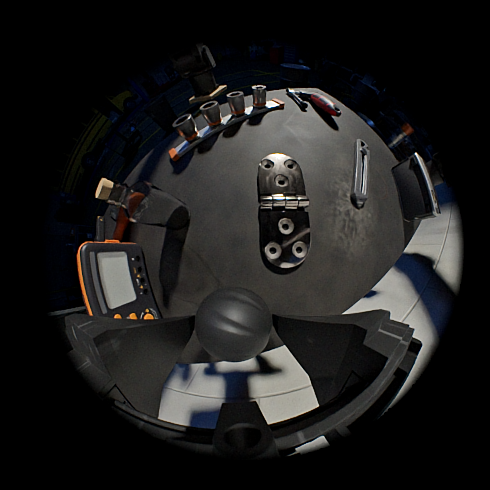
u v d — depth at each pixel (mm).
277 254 114
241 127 122
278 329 75
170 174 135
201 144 130
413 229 87
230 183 124
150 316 112
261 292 121
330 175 110
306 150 113
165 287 136
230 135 124
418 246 125
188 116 82
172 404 76
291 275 117
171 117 990
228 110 125
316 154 111
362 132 96
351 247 109
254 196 121
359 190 98
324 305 113
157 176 139
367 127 91
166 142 139
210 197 127
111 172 1585
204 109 81
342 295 110
